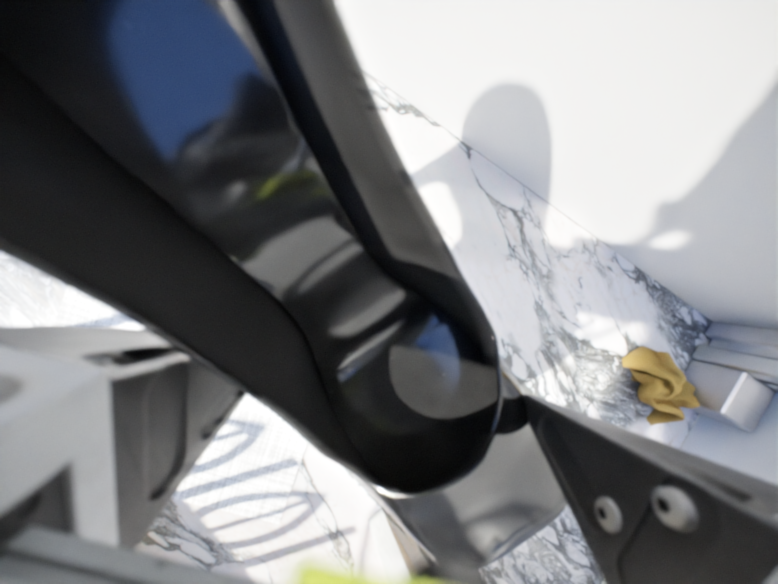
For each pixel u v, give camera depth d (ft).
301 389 0.335
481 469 0.273
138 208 0.190
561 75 0.458
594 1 0.357
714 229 0.557
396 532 0.764
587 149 0.555
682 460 0.192
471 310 0.327
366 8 0.547
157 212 0.206
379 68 0.673
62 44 0.171
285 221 0.251
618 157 0.533
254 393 0.232
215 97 0.200
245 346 0.240
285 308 0.307
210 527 0.711
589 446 0.222
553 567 0.819
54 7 0.166
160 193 0.209
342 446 0.361
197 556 0.710
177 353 0.191
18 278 0.645
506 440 0.282
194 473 0.697
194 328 0.183
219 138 0.209
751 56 0.324
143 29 0.179
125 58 0.181
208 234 0.230
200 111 0.200
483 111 0.614
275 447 0.716
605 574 0.188
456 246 0.753
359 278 0.338
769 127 0.372
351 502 0.748
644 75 0.397
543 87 0.493
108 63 0.180
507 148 0.675
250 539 0.723
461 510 0.281
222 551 0.717
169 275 0.180
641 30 0.357
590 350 0.806
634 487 0.182
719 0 0.301
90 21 0.172
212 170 0.215
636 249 0.744
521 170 0.717
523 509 0.286
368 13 0.555
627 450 0.192
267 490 0.718
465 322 0.388
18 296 0.646
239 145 0.215
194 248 0.220
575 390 0.806
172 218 0.216
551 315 0.790
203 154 0.210
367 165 0.191
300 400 0.321
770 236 0.506
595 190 0.639
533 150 0.635
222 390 0.219
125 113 0.189
